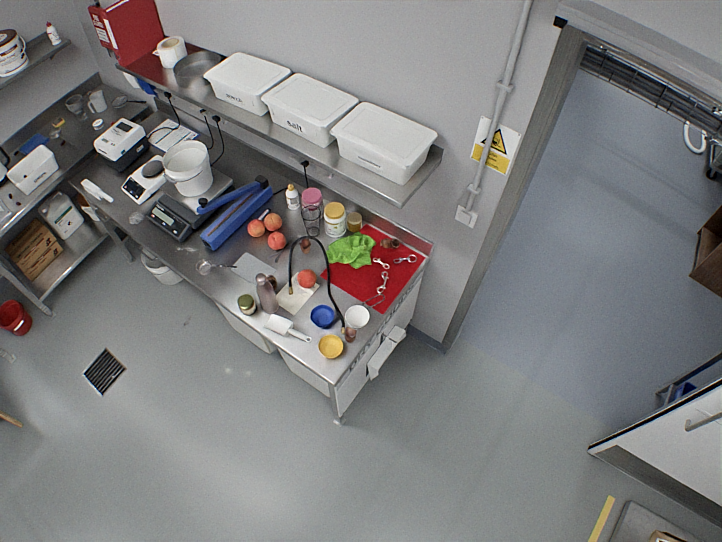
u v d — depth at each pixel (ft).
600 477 7.664
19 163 7.211
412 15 3.968
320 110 4.946
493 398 8.525
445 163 5.225
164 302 9.381
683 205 11.601
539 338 9.238
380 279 6.514
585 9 2.793
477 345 9.121
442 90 4.462
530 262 10.270
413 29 4.088
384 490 7.557
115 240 9.092
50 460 7.339
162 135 8.074
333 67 5.091
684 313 9.653
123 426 7.880
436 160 5.140
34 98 7.847
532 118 4.050
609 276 10.145
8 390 8.003
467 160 4.984
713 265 9.510
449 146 4.989
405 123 4.856
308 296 6.327
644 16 2.729
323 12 4.524
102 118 8.430
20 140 7.991
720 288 9.785
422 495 7.523
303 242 6.494
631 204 11.461
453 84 4.325
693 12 2.477
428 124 4.928
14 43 6.341
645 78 3.639
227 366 8.686
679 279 10.182
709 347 9.166
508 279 9.999
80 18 7.706
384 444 8.006
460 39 3.883
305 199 6.640
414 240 6.653
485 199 5.264
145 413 8.060
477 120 4.488
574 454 7.923
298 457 7.815
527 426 8.229
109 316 9.130
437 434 8.130
